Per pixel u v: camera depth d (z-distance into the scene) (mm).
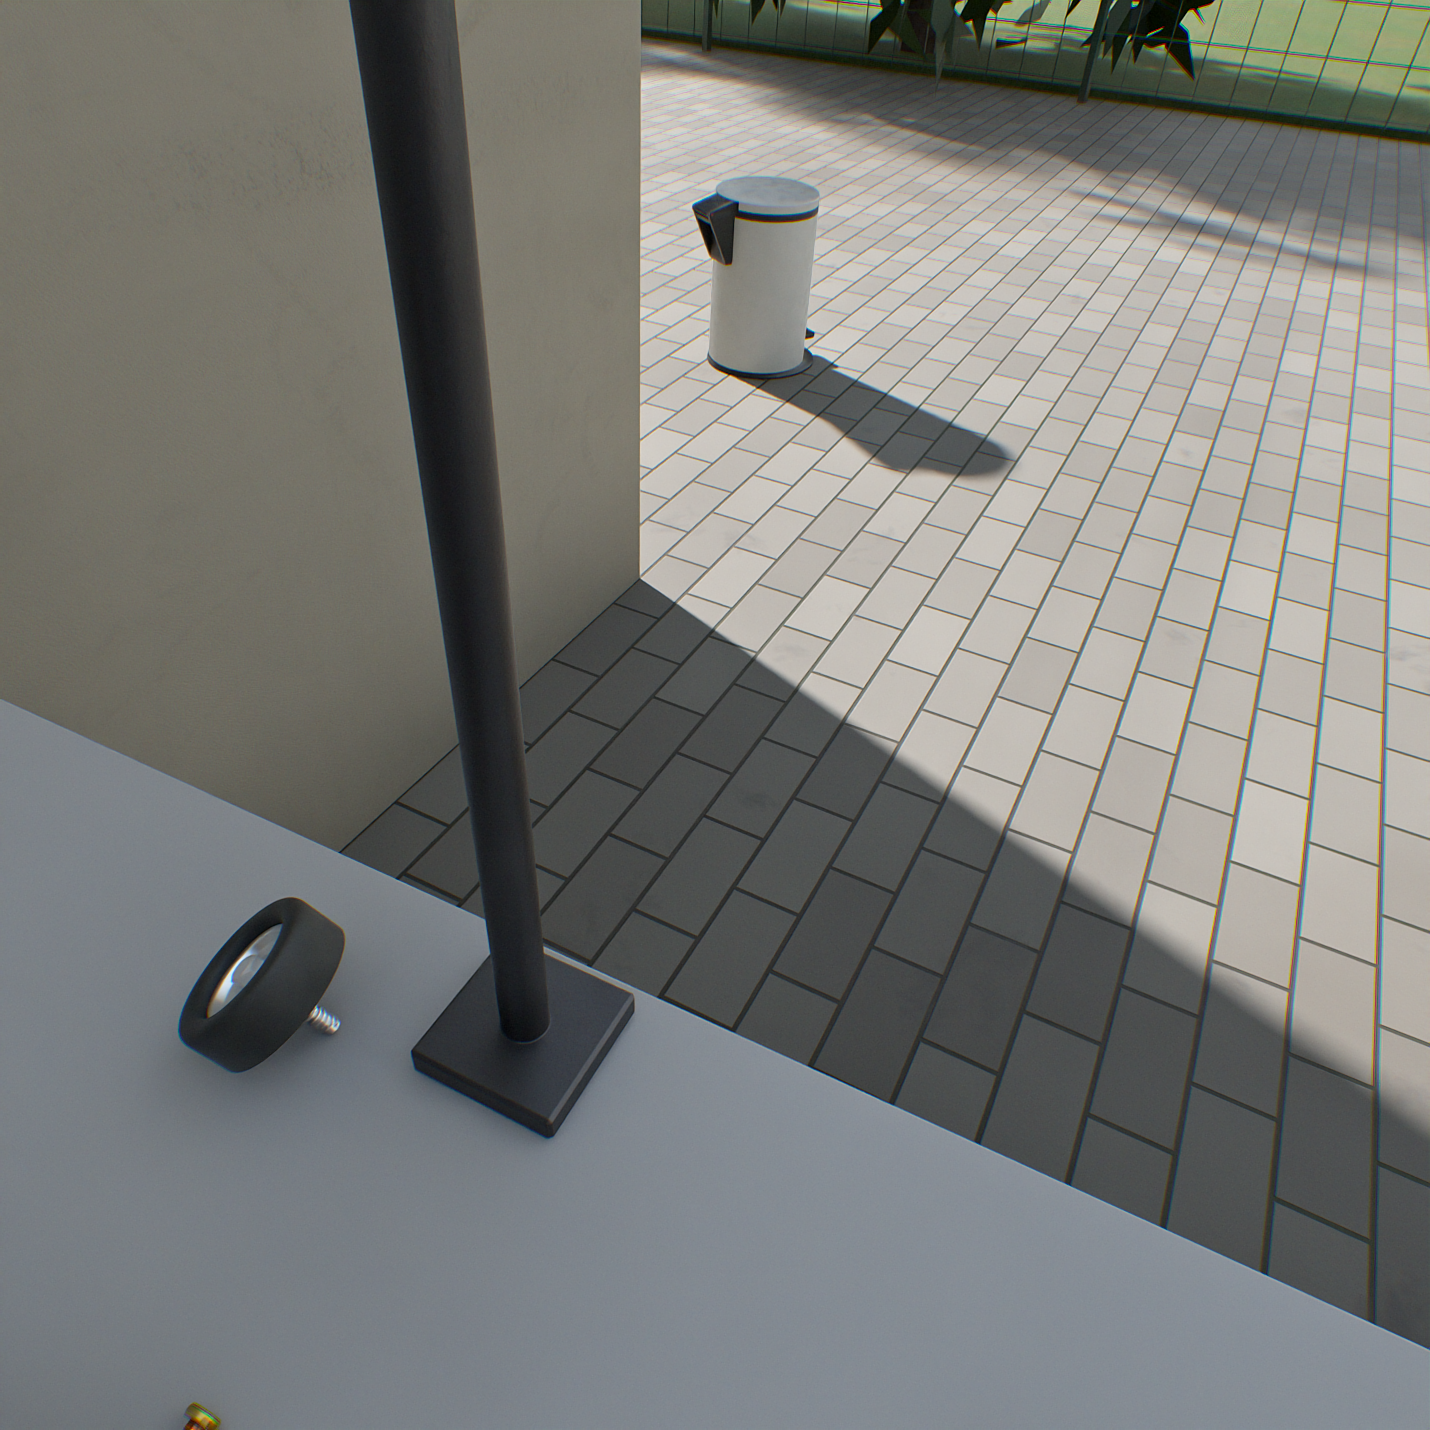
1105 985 1322
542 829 1481
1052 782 1608
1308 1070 1242
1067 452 2505
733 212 2511
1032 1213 351
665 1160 359
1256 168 4998
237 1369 305
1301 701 1796
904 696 1753
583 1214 343
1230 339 3162
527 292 1391
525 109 1269
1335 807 1595
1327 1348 323
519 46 1223
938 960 1339
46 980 401
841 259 3585
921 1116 1173
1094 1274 337
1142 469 2454
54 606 933
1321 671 1866
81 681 983
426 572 1397
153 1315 314
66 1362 304
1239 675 1845
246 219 976
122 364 914
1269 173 4928
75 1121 359
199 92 894
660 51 6820
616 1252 335
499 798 297
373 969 412
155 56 851
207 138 915
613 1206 346
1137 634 1928
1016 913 1405
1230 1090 1217
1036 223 4058
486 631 260
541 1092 363
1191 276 3629
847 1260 336
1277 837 1540
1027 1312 327
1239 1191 1124
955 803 1562
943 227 3951
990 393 2756
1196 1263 341
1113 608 1991
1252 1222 1099
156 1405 297
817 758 1624
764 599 1957
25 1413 294
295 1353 308
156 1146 354
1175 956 1363
